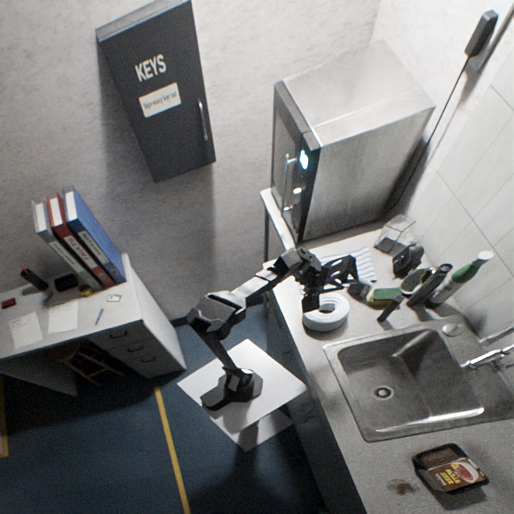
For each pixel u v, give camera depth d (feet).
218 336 1.408
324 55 2.329
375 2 2.092
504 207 1.726
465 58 1.663
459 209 2.007
